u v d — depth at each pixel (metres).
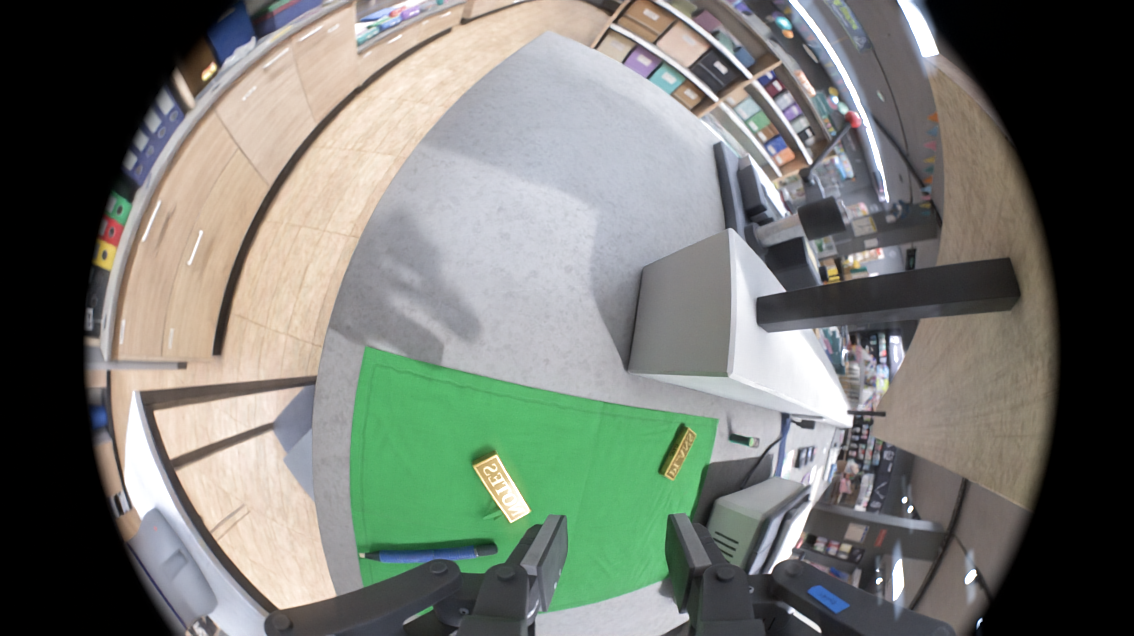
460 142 0.176
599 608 0.222
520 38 1.097
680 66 0.714
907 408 0.208
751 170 0.325
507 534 0.184
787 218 0.260
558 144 0.221
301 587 0.402
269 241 0.531
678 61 0.713
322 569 0.534
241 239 0.364
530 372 0.203
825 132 0.638
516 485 0.191
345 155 0.686
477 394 0.183
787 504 0.251
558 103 0.224
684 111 0.363
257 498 0.419
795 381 0.209
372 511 0.136
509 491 0.178
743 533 0.237
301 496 0.583
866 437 3.047
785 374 0.191
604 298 0.236
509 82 0.195
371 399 0.147
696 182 0.330
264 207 0.458
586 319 0.226
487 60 0.990
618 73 0.284
